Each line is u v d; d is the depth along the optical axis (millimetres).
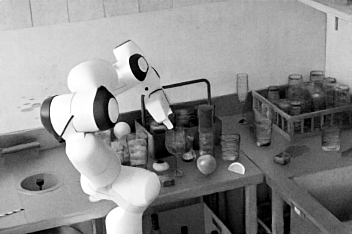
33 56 2849
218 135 2910
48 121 1920
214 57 3117
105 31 2914
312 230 2508
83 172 1973
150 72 2363
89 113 1881
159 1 2951
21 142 2940
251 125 2994
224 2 3045
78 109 1888
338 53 3191
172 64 3062
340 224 2307
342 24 3117
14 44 2808
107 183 2040
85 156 1913
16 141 2931
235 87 3201
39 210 2498
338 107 2964
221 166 2745
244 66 3181
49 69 2889
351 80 3124
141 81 2281
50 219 2445
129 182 2105
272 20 3151
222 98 3184
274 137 2974
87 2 2852
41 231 2926
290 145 2891
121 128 2998
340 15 2659
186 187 2599
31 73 2870
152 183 2106
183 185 2615
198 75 3120
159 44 3011
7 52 2809
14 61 2831
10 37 2794
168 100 2485
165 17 2980
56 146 2997
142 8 2937
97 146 1931
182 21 3011
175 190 2582
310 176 2649
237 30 3110
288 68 3260
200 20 3036
